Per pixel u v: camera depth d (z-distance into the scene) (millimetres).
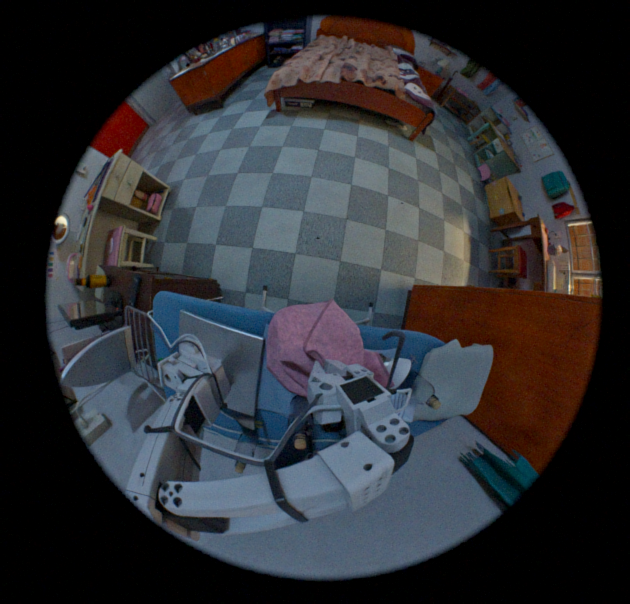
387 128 1026
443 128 1068
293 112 933
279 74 468
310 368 228
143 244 775
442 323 736
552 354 135
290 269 1073
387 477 52
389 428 76
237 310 244
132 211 582
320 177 1033
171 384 154
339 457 61
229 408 253
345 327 257
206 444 62
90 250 341
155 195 743
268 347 244
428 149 1081
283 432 267
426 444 344
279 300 1083
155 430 54
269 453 303
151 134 667
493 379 357
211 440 275
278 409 260
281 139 965
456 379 282
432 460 270
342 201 1064
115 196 334
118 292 345
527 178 581
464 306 599
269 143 960
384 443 66
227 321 241
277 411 260
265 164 981
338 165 1034
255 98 851
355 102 764
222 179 955
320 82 552
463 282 1219
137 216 698
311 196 1041
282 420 264
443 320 732
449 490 141
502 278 1301
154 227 910
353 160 1039
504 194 885
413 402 243
